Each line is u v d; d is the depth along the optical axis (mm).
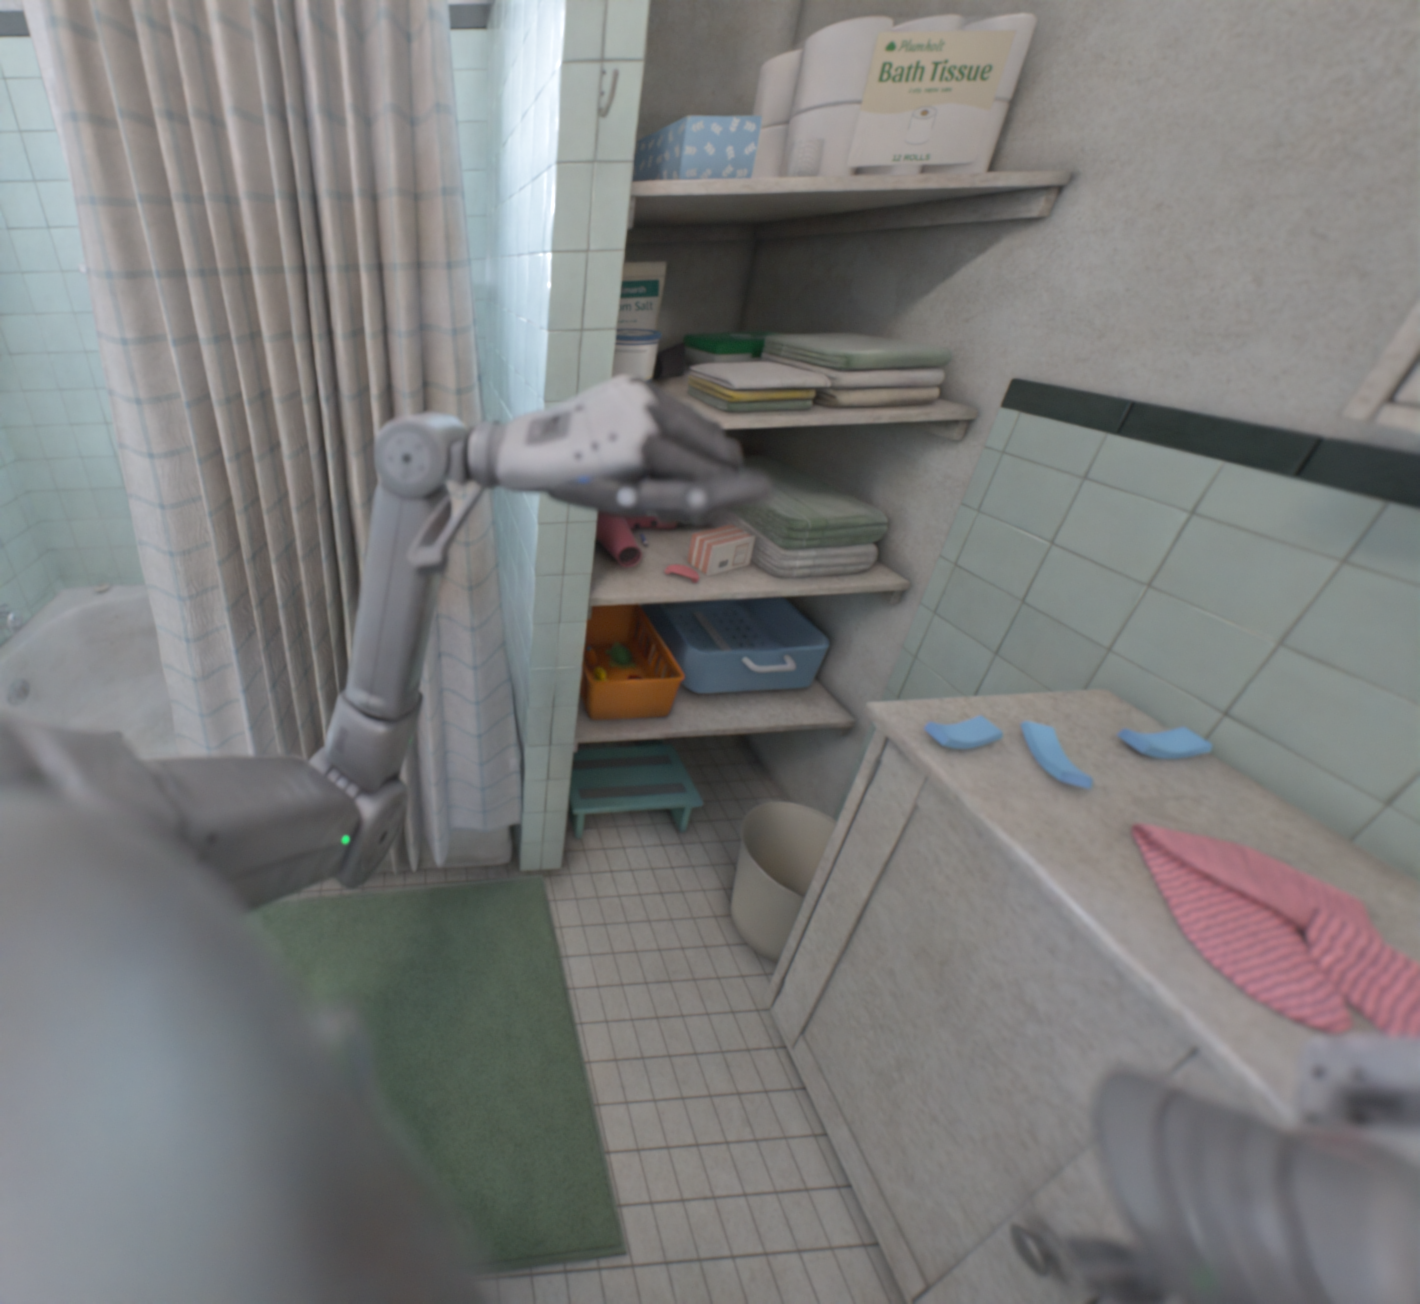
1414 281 483
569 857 1270
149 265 712
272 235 688
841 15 1111
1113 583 701
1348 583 521
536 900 1181
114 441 1564
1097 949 464
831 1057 803
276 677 935
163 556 863
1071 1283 494
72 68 582
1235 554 593
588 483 386
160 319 740
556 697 1028
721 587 997
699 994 1027
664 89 1281
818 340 971
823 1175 822
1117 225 686
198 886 125
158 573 888
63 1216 58
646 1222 786
